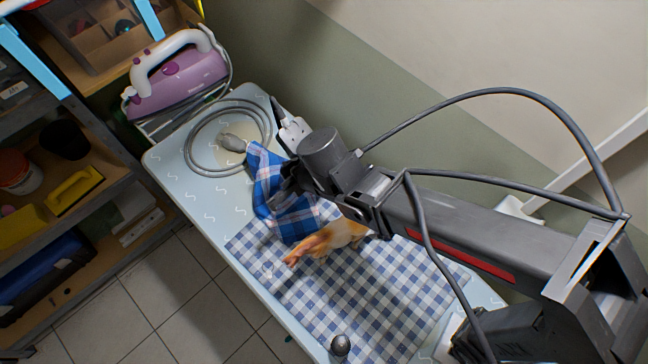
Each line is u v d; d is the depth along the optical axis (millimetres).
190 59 889
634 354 287
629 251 286
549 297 266
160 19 951
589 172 439
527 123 458
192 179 822
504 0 379
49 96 854
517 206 558
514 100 450
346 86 716
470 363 539
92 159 1236
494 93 421
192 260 1635
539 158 480
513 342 410
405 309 687
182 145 862
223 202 795
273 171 750
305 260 732
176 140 869
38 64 259
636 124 350
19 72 795
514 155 509
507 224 330
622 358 281
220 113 893
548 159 470
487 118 501
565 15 347
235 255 739
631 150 384
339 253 737
